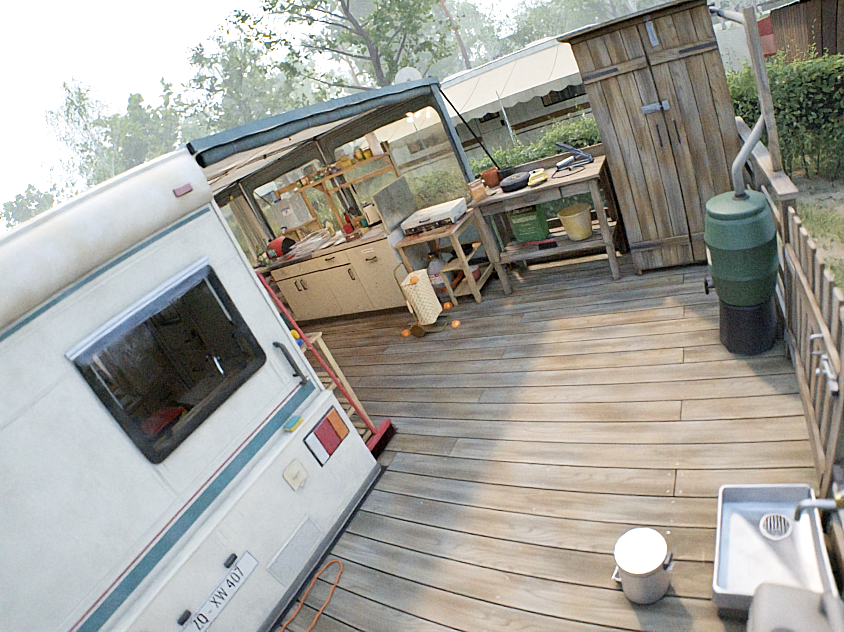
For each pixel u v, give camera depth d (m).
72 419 1.369
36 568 1.171
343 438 2.349
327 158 4.650
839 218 3.402
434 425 2.740
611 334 2.771
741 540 1.219
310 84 46.735
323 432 2.241
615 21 2.273
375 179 17.141
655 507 1.632
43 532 1.212
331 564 2.066
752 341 2.012
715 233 1.886
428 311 3.751
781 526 1.225
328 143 4.534
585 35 2.475
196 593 1.571
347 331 4.673
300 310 5.190
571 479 1.958
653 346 2.490
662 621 1.228
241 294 2.037
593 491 1.845
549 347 2.946
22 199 37.815
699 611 1.194
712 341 2.285
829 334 1.130
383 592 1.813
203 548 1.642
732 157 2.440
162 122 31.831
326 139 4.515
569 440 2.172
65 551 1.257
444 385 3.078
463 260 3.790
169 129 34.455
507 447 2.318
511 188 3.368
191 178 1.796
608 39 2.424
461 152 3.863
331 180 4.793
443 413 2.809
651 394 2.180
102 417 1.463
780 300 2.125
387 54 13.615
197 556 1.613
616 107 2.644
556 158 3.529
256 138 2.157
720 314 2.172
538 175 3.526
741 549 1.194
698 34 2.148
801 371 1.572
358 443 2.448
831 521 1.133
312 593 1.937
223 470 1.851
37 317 1.305
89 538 1.336
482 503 2.058
